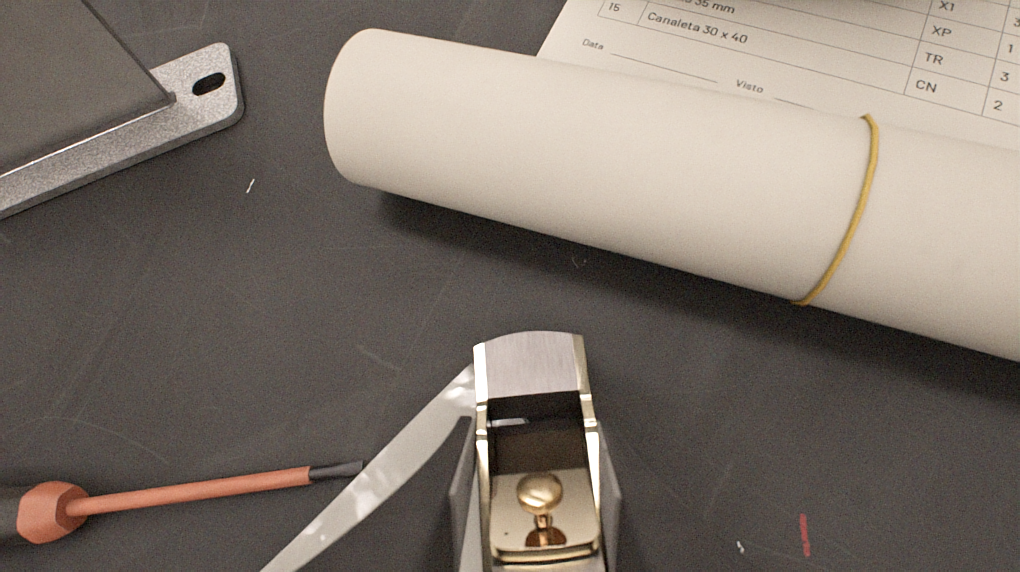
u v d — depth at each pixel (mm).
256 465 173
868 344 157
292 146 213
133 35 251
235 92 221
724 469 152
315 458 171
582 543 117
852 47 187
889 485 144
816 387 155
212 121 218
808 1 196
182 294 199
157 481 176
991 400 147
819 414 153
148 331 196
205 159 218
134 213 215
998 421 145
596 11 209
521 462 142
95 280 207
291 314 189
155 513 173
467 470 124
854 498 145
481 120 144
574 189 141
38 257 215
